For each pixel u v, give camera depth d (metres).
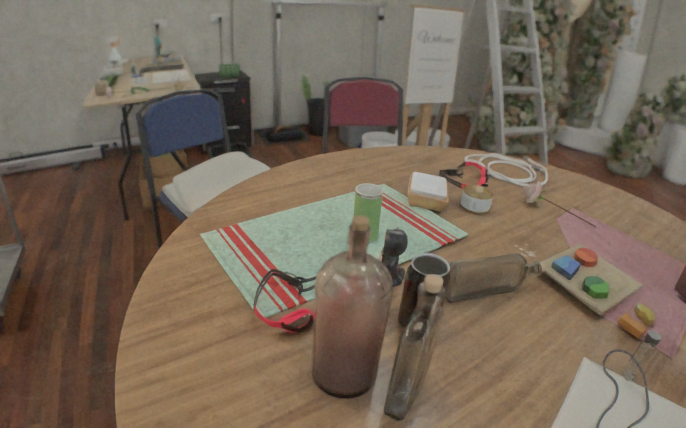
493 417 0.510
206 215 0.921
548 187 1.177
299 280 0.712
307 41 3.529
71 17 2.692
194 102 1.718
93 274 1.873
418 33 2.450
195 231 0.862
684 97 3.175
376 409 0.521
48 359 1.398
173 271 0.742
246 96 3.147
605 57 3.597
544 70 3.291
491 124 3.364
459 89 4.405
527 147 3.636
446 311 0.693
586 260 0.790
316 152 3.340
